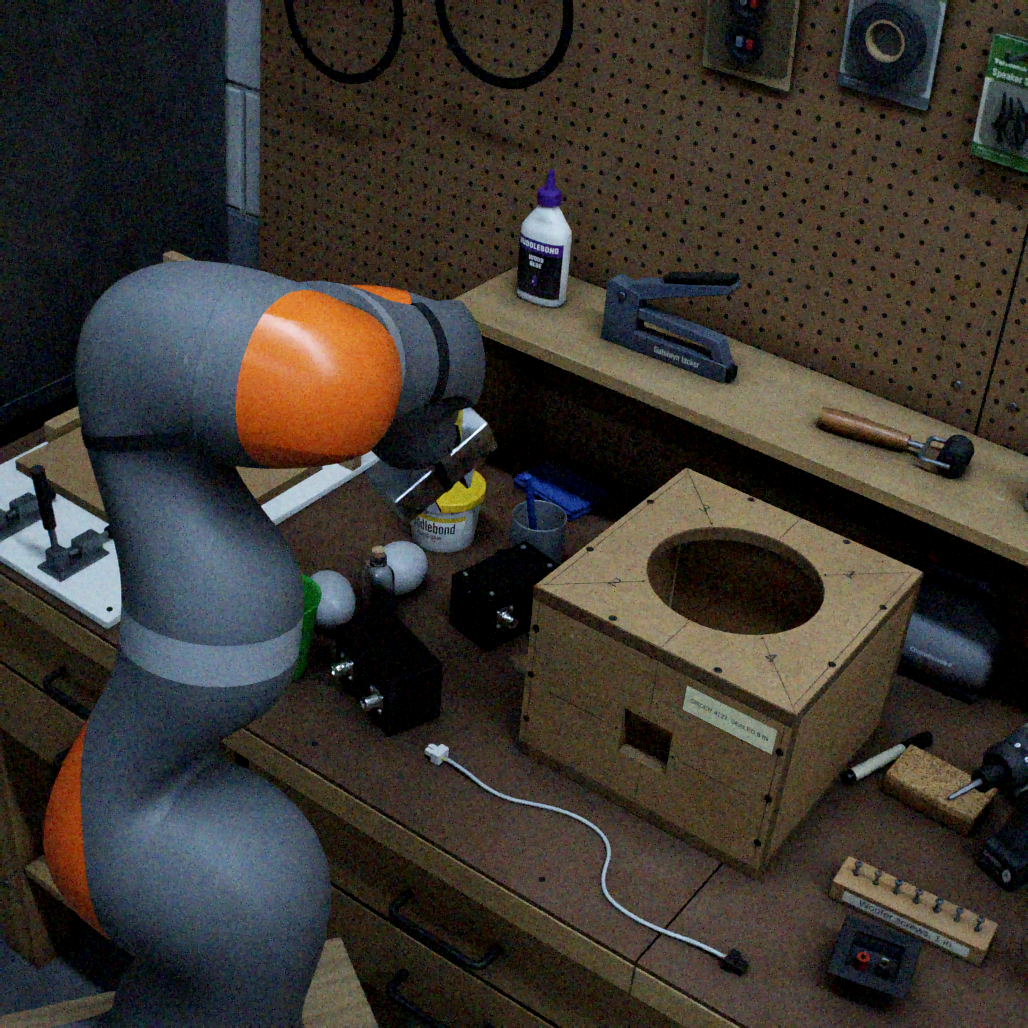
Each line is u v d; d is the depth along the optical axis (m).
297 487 2.055
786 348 1.909
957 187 1.688
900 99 1.677
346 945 1.785
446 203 2.133
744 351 1.920
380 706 1.680
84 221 2.179
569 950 1.511
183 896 1.159
